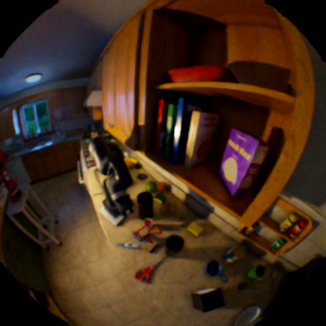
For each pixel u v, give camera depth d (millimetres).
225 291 250
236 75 334
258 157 218
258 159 220
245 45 230
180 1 129
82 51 792
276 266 250
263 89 151
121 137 668
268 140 326
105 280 702
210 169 433
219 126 487
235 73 333
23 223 575
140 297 593
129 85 431
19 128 1295
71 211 1452
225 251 473
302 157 218
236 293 217
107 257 976
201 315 147
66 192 1794
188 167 420
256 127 353
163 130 477
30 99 1175
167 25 281
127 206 394
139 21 239
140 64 360
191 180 362
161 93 462
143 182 1032
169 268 412
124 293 608
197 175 391
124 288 666
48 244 806
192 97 547
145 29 262
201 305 169
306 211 189
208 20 226
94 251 1001
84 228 1258
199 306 174
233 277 314
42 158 1728
